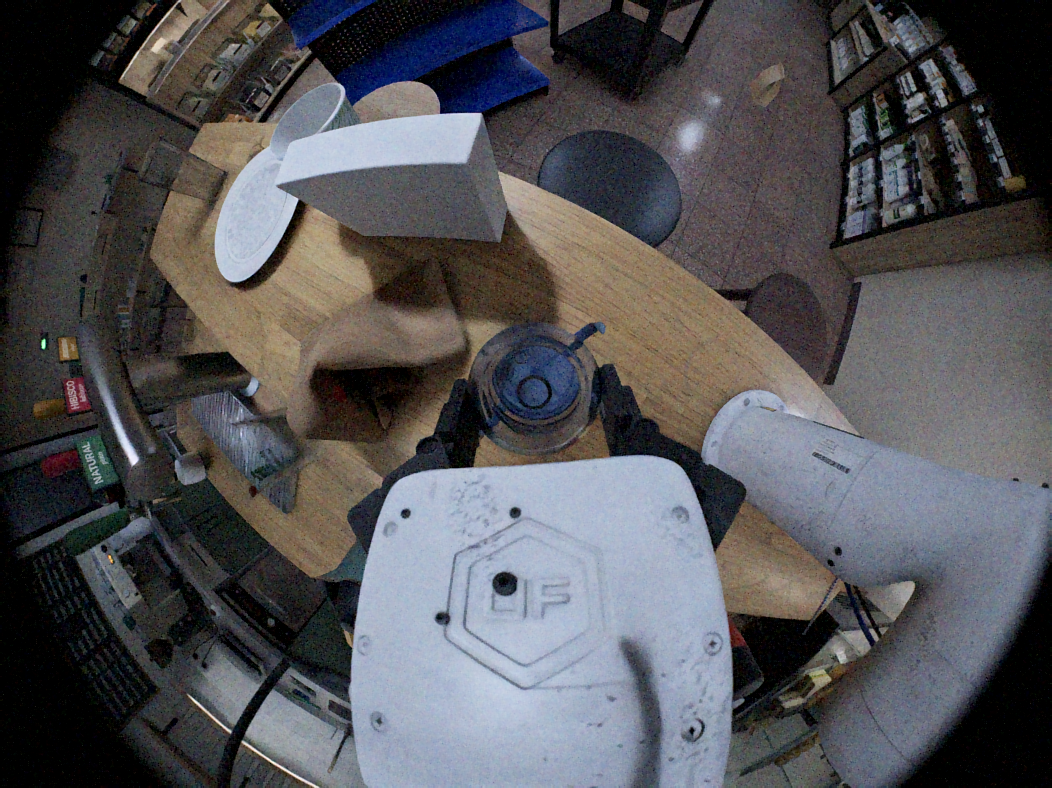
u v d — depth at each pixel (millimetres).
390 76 661
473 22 609
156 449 139
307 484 446
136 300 954
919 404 570
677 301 239
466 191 146
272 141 124
